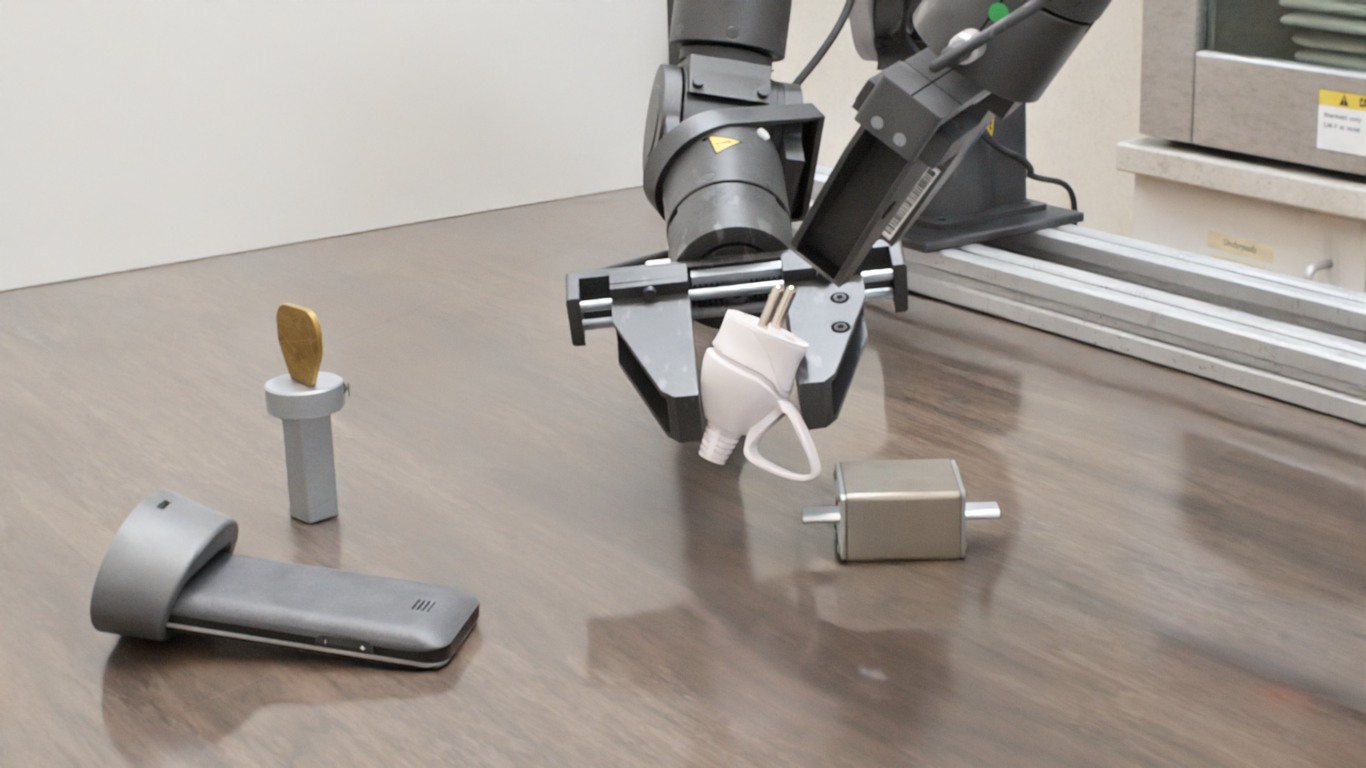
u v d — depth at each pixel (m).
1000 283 1.216
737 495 0.953
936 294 1.266
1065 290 1.173
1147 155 2.334
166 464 1.019
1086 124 3.182
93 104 1.366
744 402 0.867
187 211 1.418
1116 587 0.838
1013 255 1.241
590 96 1.575
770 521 0.920
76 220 1.377
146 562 0.788
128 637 0.820
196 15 1.391
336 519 0.939
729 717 0.738
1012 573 0.855
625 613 0.828
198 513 0.816
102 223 1.387
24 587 0.873
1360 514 0.906
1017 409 1.060
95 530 0.935
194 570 0.800
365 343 1.215
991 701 0.743
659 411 0.901
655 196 1.008
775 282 0.938
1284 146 2.182
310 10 1.435
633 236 1.455
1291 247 2.219
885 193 0.801
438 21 1.491
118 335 1.248
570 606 0.837
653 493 0.959
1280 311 1.157
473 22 1.507
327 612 0.791
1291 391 1.051
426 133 1.505
